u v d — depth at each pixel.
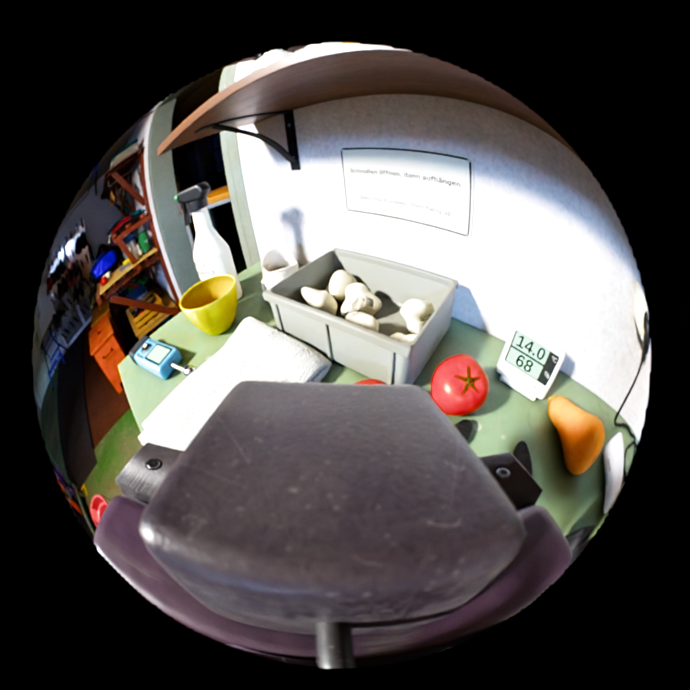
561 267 0.233
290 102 0.238
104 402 1.493
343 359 0.343
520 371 0.285
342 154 0.341
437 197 0.303
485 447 0.253
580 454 0.169
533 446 0.239
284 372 0.324
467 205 0.282
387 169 0.318
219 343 0.413
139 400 0.339
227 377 0.329
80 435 1.233
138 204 1.328
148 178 0.928
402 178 0.315
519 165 0.189
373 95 0.228
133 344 1.972
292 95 0.195
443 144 0.240
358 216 0.409
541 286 0.273
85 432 1.264
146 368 0.375
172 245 1.242
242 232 0.645
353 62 0.081
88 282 2.351
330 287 0.419
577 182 0.126
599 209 0.117
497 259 0.301
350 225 0.432
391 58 0.061
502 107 0.110
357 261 0.424
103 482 0.996
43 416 1.262
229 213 3.605
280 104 0.239
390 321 0.402
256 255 0.669
